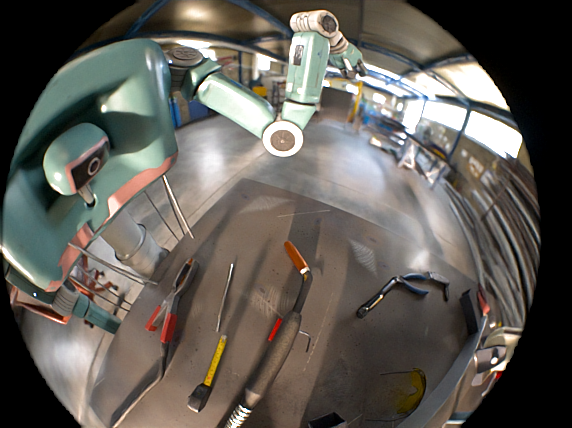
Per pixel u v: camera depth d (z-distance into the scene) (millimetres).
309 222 449
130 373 150
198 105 4911
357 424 110
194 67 152
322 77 185
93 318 201
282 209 477
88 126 65
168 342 218
